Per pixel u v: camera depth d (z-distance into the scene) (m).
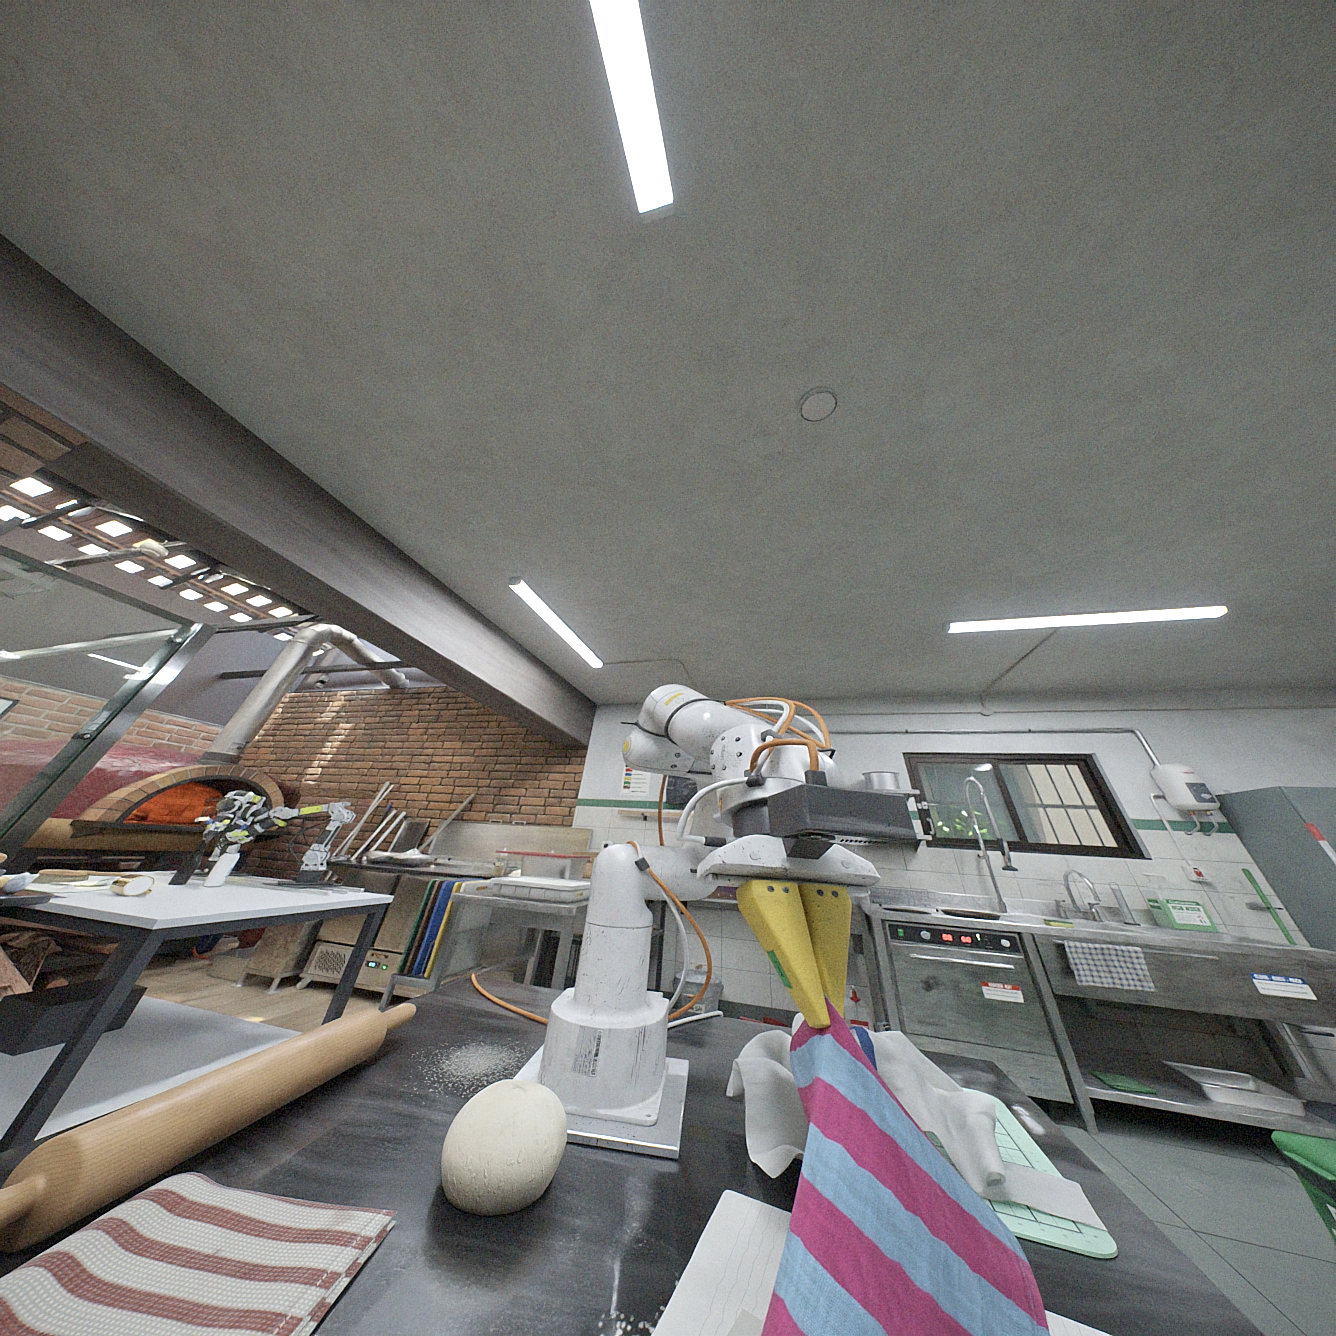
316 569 1.721
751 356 1.203
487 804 3.919
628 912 0.497
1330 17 0.684
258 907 1.494
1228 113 0.775
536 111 0.822
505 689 2.860
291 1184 0.301
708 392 1.305
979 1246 0.174
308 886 1.923
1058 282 1.011
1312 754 2.718
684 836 0.302
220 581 4.859
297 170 0.916
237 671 4.988
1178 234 0.924
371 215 0.976
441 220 0.976
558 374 1.282
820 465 1.522
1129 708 3.102
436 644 2.304
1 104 0.855
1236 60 0.725
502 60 0.770
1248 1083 1.843
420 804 4.090
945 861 2.841
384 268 1.066
